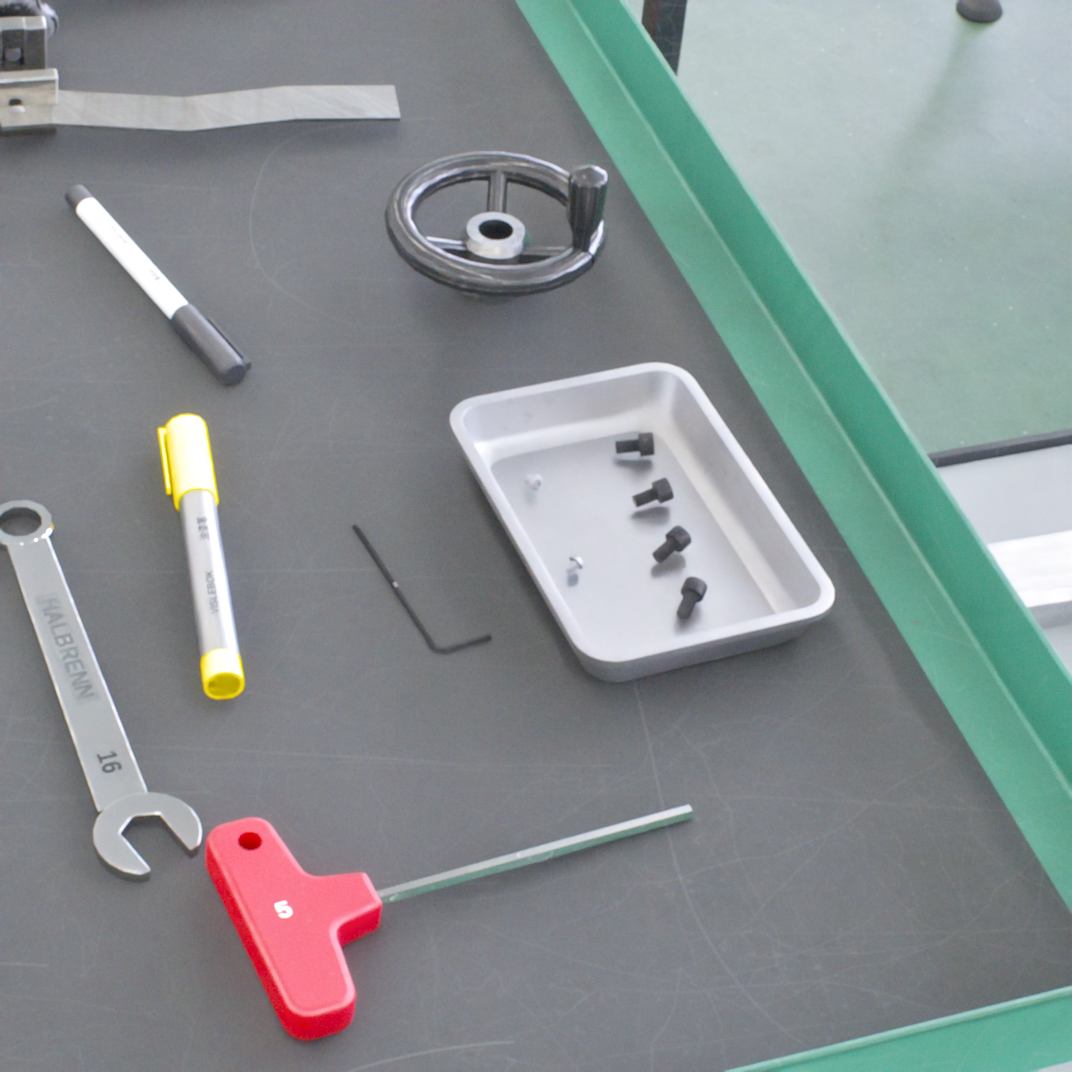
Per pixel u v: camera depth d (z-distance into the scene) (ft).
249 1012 2.972
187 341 3.802
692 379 3.731
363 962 3.037
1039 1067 3.015
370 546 3.534
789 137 9.175
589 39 4.505
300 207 4.084
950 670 3.468
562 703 3.363
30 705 3.283
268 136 4.215
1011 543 5.497
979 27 9.811
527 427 3.706
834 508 3.681
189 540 3.462
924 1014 3.050
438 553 3.545
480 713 3.338
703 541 3.600
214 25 4.437
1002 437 8.086
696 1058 2.978
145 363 3.781
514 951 3.067
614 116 4.341
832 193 8.951
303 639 3.407
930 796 3.299
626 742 3.323
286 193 4.107
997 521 5.559
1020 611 3.378
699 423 3.695
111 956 3.013
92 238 3.983
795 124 9.237
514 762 3.283
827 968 3.088
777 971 3.078
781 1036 3.010
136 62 4.337
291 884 3.042
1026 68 9.632
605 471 3.688
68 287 3.893
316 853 3.149
